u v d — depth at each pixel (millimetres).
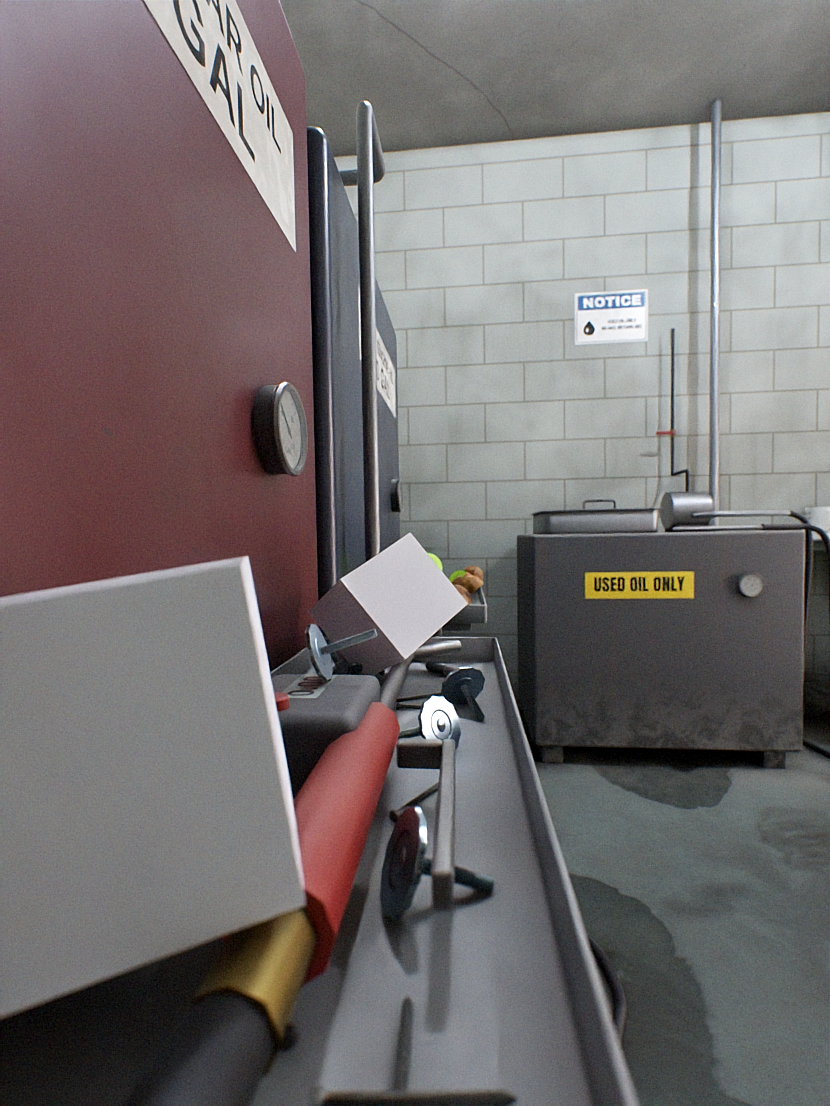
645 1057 894
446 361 2634
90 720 119
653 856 1447
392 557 459
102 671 120
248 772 129
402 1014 146
